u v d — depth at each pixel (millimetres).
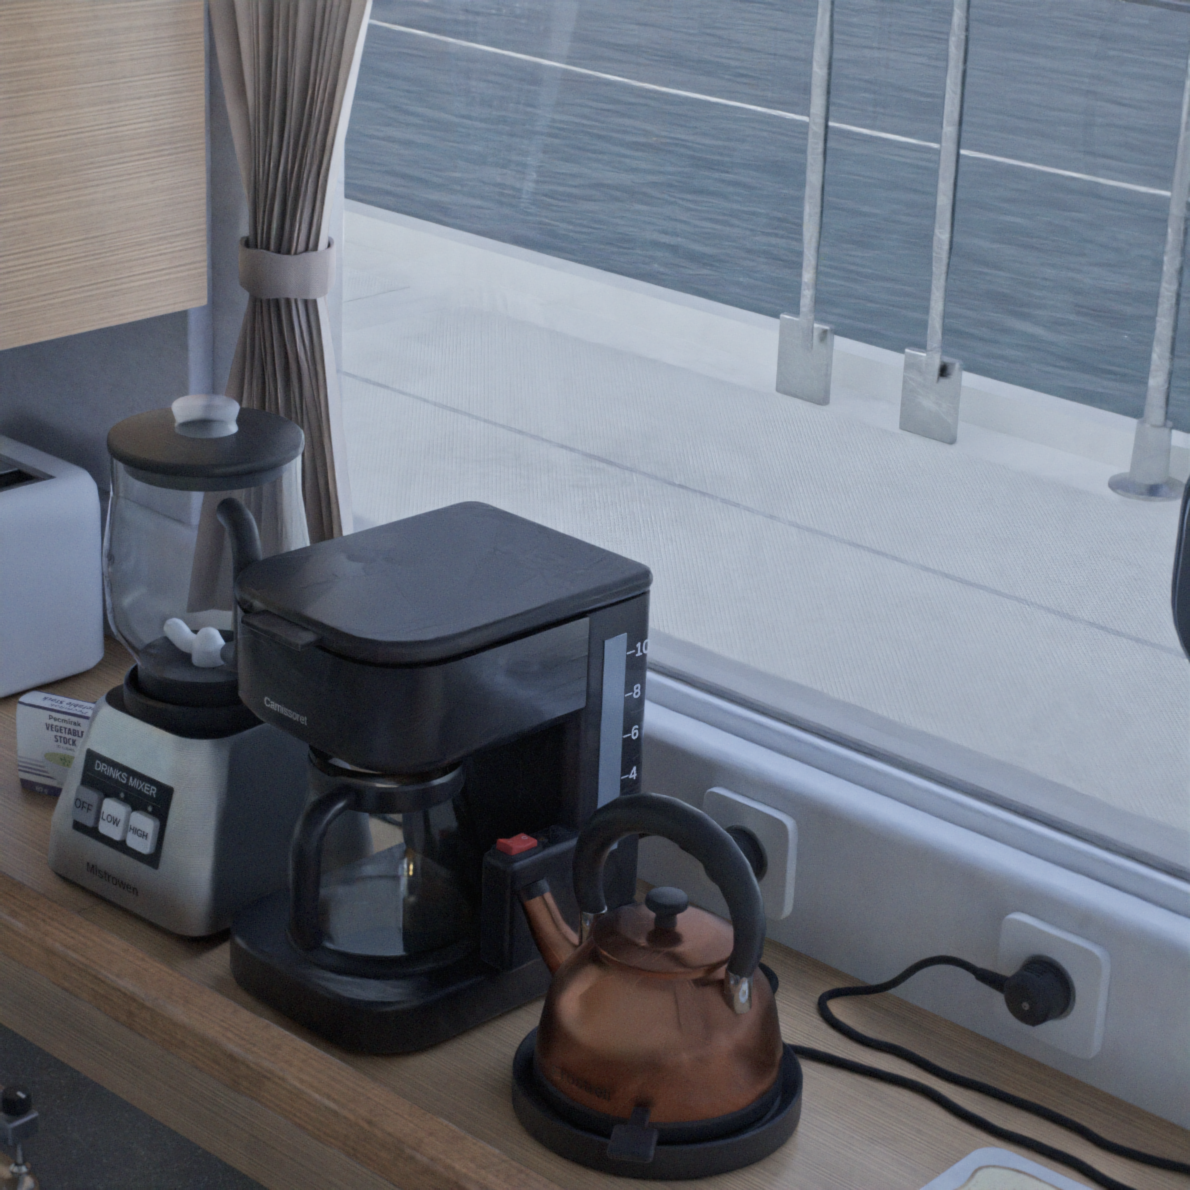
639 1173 1615
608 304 3333
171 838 1837
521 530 1814
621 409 3003
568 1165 1629
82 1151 1711
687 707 1955
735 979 1620
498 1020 1780
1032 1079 1739
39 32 1963
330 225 2178
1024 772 1851
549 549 1784
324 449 2018
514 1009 1793
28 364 2353
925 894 1792
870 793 1840
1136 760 2211
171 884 1837
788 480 2808
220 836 1839
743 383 3114
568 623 1711
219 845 1839
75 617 2222
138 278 2089
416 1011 1716
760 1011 1644
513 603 1695
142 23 2027
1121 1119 1700
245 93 1992
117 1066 1764
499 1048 1748
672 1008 1615
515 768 1801
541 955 1712
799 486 2792
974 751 1879
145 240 2084
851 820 1821
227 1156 1704
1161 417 2795
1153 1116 1705
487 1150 1564
